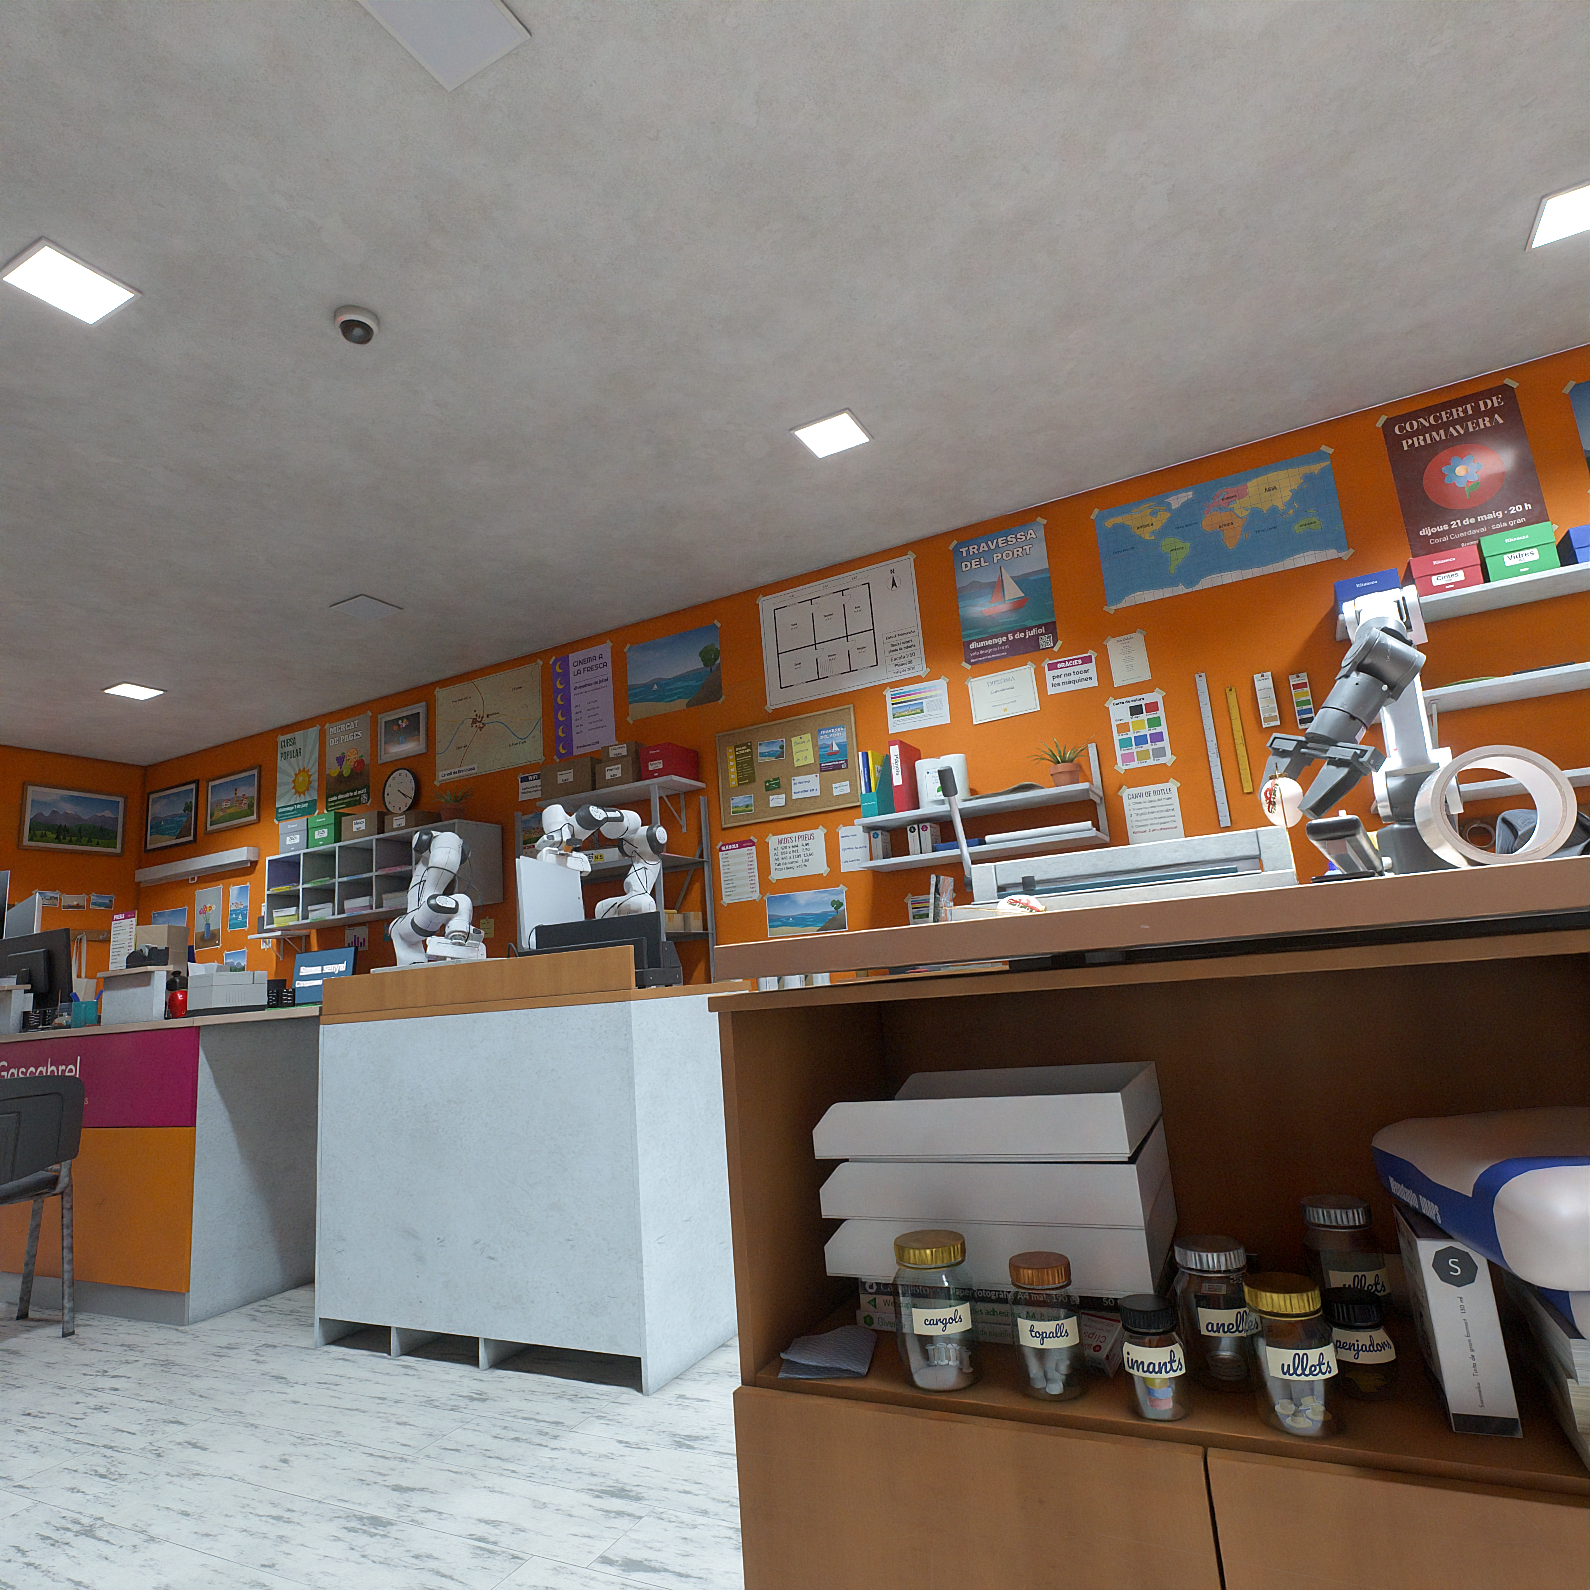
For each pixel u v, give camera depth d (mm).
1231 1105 1182
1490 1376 747
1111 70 2202
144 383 2993
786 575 4797
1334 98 2324
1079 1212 950
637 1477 1836
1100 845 3941
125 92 2065
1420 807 776
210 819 6778
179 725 6369
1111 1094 945
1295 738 1211
